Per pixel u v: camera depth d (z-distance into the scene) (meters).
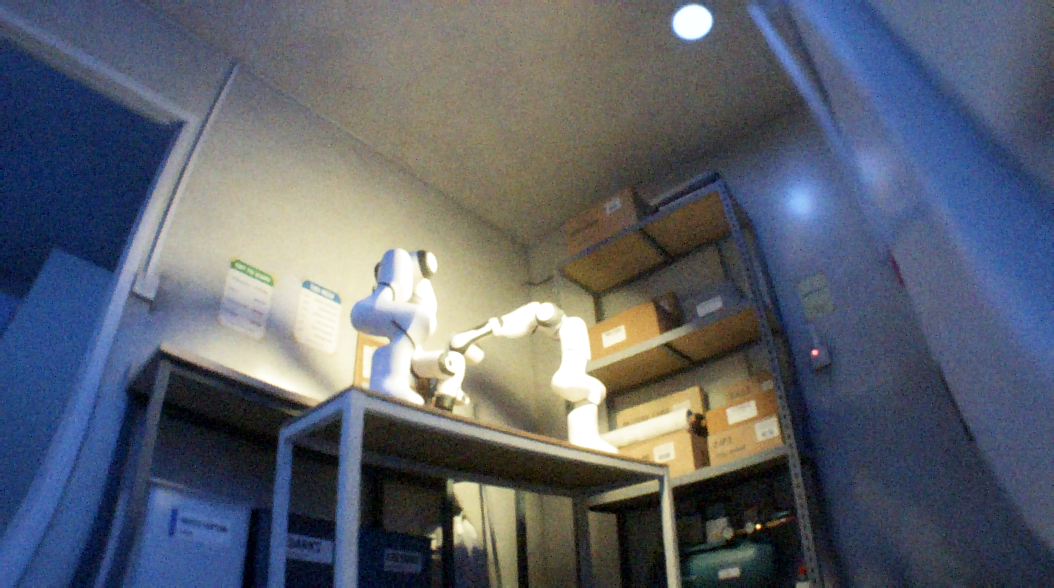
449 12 2.311
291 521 1.381
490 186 3.323
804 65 2.509
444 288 3.012
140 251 1.725
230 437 1.769
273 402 1.498
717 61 2.537
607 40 2.460
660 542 2.075
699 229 2.722
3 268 4.220
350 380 2.301
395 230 2.889
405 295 1.725
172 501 1.142
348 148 2.842
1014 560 1.479
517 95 2.747
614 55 2.535
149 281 1.705
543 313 2.259
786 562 1.917
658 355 2.501
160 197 1.861
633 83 2.682
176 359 1.305
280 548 1.264
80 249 4.034
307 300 2.285
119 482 1.395
